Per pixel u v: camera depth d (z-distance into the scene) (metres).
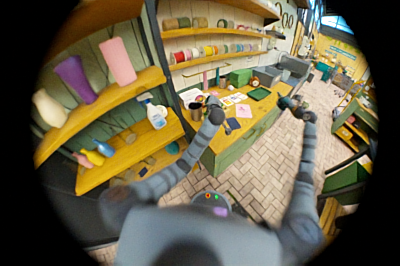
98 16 0.136
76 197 0.308
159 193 0.218
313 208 0.114
